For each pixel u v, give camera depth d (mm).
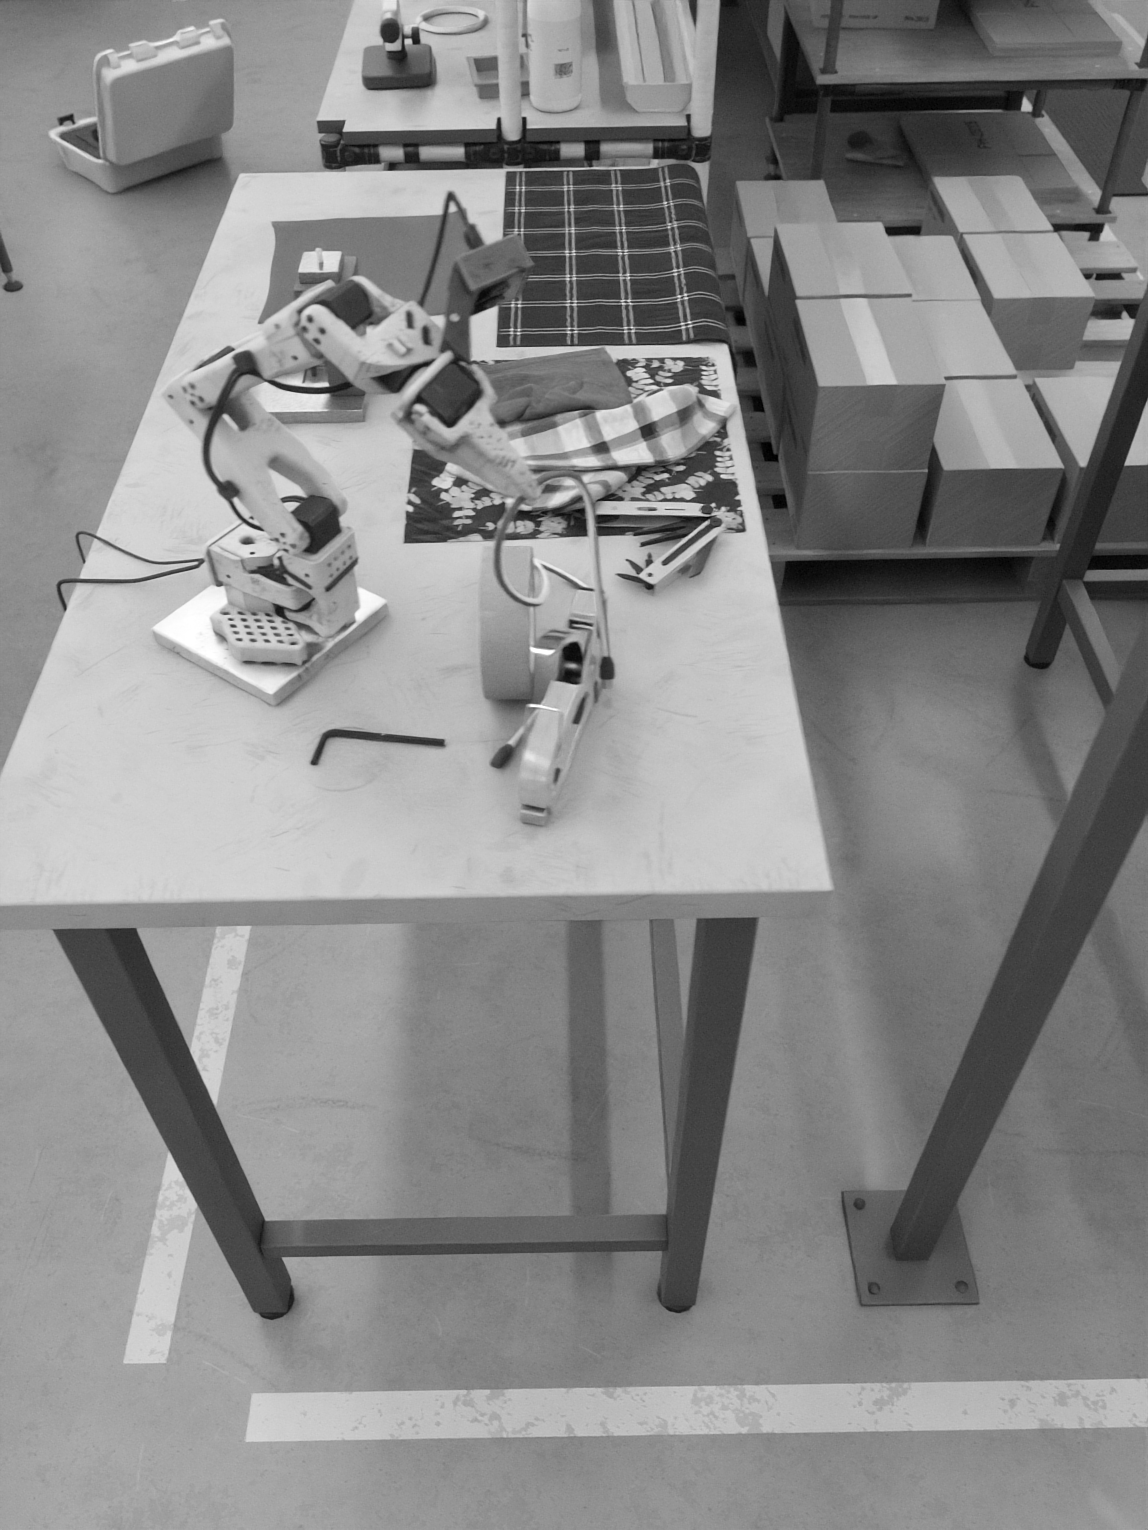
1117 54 2938
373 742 959
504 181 1649
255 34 4586
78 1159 1640
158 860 883
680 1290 1457
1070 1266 1530
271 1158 1638
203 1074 1721
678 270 1461
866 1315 1494
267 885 867
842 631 2323
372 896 860
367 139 1701
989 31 2972
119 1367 1465
